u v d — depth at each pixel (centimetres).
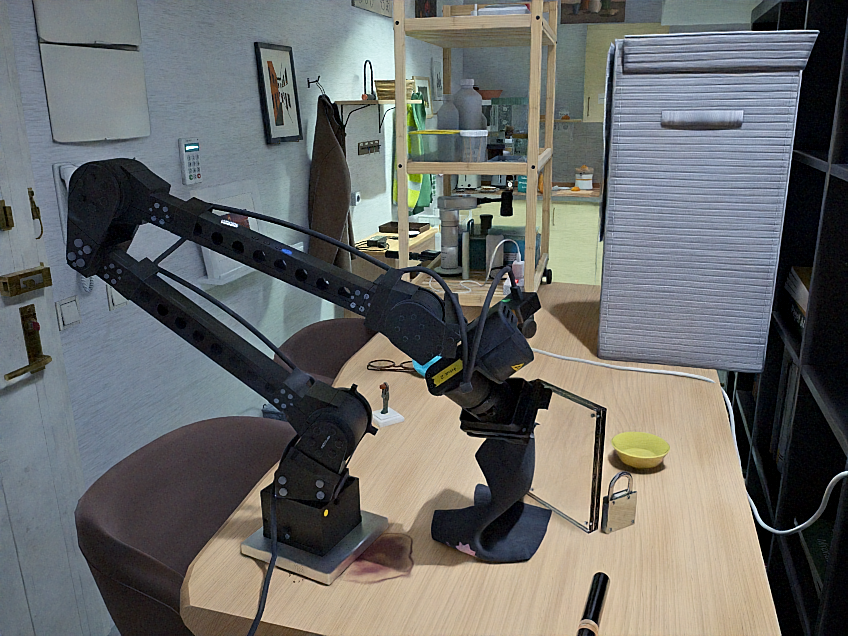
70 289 200.7
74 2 190.0
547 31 173.5
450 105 194.2
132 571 99.8
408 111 440.0
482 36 175.5
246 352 87.0
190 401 260.6
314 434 84.8
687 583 84.6
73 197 81.6
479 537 90.4
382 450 118.4
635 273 150.7
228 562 89.7
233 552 91.7
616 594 82.9
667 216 145.6
